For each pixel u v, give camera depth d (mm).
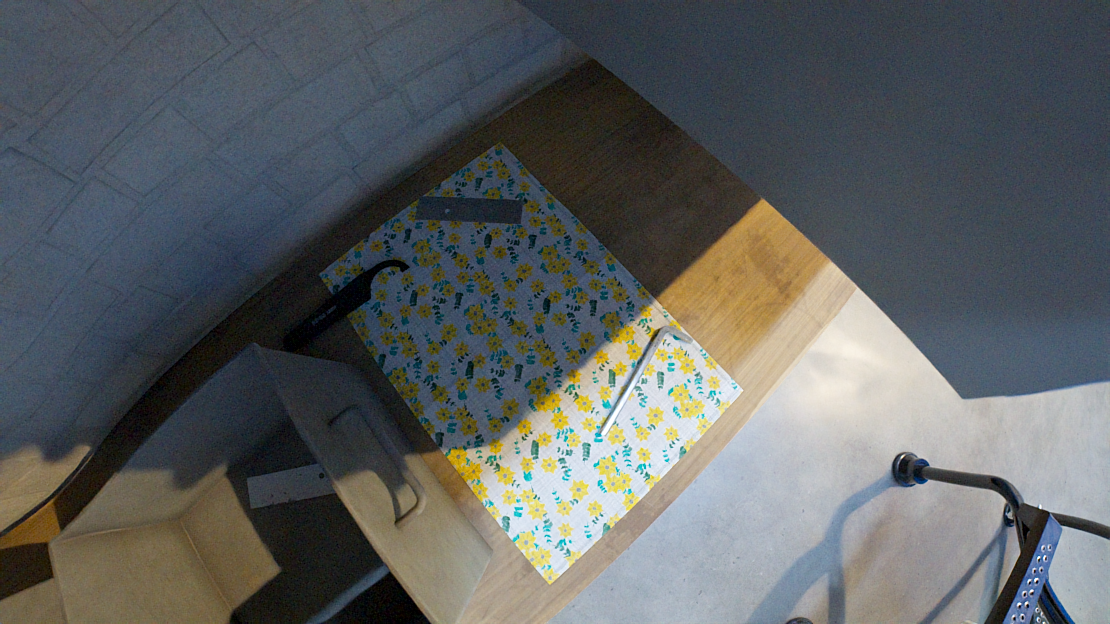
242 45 312
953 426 626
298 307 483
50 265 268
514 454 430
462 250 511
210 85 313
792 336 480
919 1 105
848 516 581
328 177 509
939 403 642
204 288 475
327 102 425
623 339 475
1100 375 106
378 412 415
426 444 433
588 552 398
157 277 403
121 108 255
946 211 147
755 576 553
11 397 291
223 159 379
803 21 147
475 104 609
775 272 508
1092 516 532
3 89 172
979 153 121
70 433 393
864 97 148
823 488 597
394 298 488
